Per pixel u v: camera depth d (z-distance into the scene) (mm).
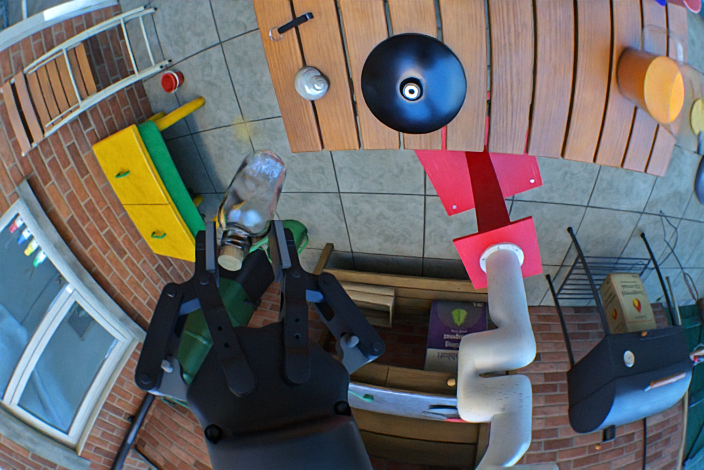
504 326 495
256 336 126
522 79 310
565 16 217
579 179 991
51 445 494
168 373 101
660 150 252
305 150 508
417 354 1587
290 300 141
